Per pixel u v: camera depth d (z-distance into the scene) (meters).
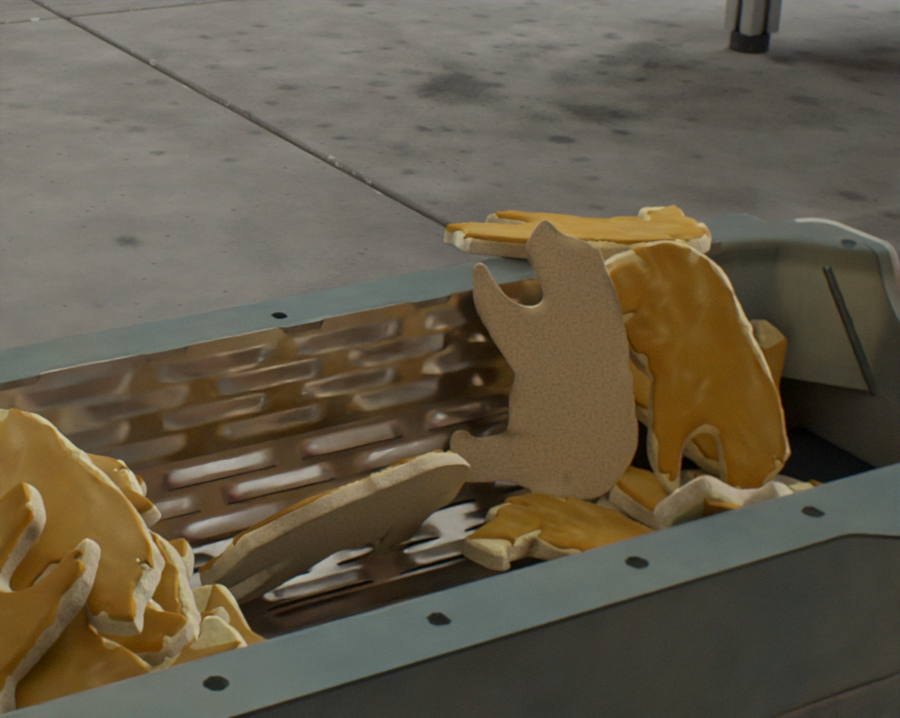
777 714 0.558
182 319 0.659
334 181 1.314
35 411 0.609
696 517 0.519
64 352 0.629
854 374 0.754
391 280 0.698
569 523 0.646
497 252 0.725
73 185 1.306
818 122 1.468
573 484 0.678
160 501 0.641
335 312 0.666
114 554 0.507
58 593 0.489
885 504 0.517
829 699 0.567
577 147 1.399
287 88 1.584
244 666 0.437
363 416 0.681
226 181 1.315
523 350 0.678
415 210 1.263
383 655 0.442
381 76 1.626
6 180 1.319
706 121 1.472
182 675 0.433
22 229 1.210
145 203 1.264
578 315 0.676
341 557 0.653
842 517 0.510
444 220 1.229
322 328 0.658
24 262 1.146
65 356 0.626
